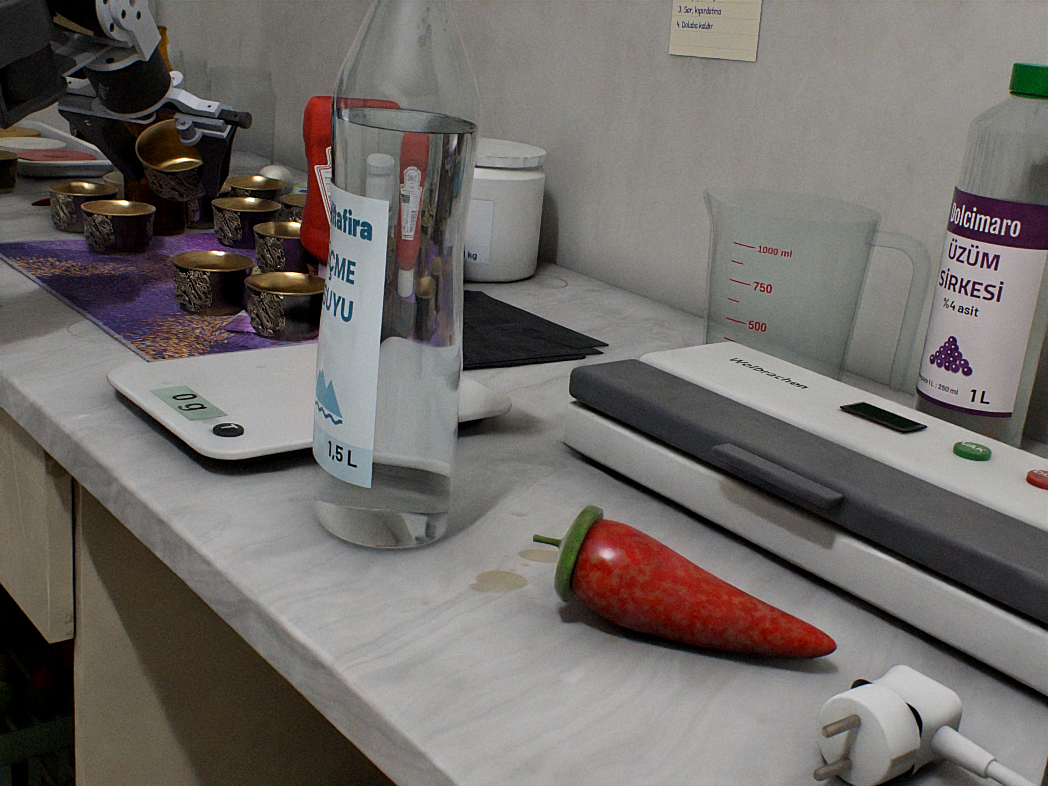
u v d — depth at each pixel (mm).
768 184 1127
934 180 999
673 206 1219
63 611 917
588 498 776
